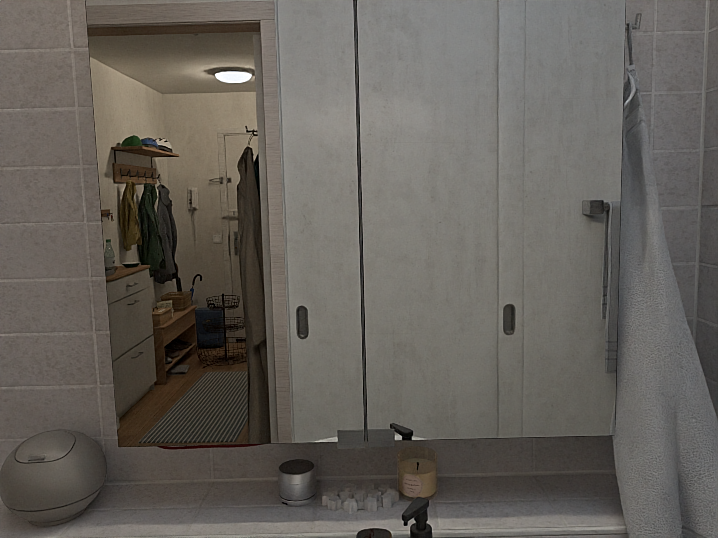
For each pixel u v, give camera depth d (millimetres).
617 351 985
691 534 927
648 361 938
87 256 1116
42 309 1127
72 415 1150
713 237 1061
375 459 1158
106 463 1084
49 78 1078
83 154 1093
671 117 1082
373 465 1159
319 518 1021
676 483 926
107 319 1128
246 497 1099
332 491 1079
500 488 1108
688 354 926
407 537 970
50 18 1066
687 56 1069
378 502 1060
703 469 908
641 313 953
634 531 929
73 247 1113
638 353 949
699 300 1110
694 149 1089
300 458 1158
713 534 895
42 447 1008
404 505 1056
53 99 1082
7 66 1076
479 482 1133
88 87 1079
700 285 1105
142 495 1117
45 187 1100
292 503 1062
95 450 1055
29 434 1155
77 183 1099
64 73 1077
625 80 1074
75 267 1117
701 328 1106
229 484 1151
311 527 996
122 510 1066
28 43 1071
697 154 1089
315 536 970
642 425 935
